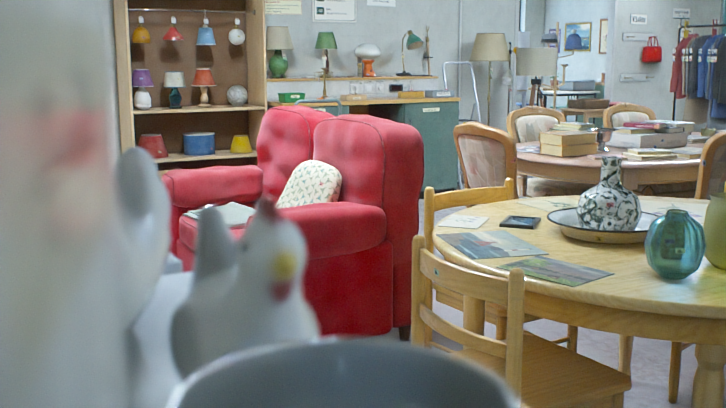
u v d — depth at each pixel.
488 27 7.908
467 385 0.267
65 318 0.114
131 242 0.443
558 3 13.837
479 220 2.678
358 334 3.402
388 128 3.426
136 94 6.155
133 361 0.460
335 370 0.289
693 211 2.825
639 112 5.393
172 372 0.444
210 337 0.336
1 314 0.077
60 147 0.115
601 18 12.996
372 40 7.311
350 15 7.158
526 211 2.844
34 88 0.098
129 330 0.512
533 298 2.029
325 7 7.029
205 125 6.675
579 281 1.959
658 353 3.465
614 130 4.231
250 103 6.772
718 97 8.029
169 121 6.525
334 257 3.284
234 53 6.697
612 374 2.130
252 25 6.573
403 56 7.381
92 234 0.146
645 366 3.321
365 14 7.235
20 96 0.090
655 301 1.816
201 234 0.391
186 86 6.546
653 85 10.613
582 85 10.350
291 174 4.152
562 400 1.972
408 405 0.283
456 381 0.272
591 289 1.903
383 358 0.287
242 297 0.326
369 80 7.034
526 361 2.221
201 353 0.337
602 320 1.914
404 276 3.515
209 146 6.405
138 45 6.311
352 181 3.554
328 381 0.289
